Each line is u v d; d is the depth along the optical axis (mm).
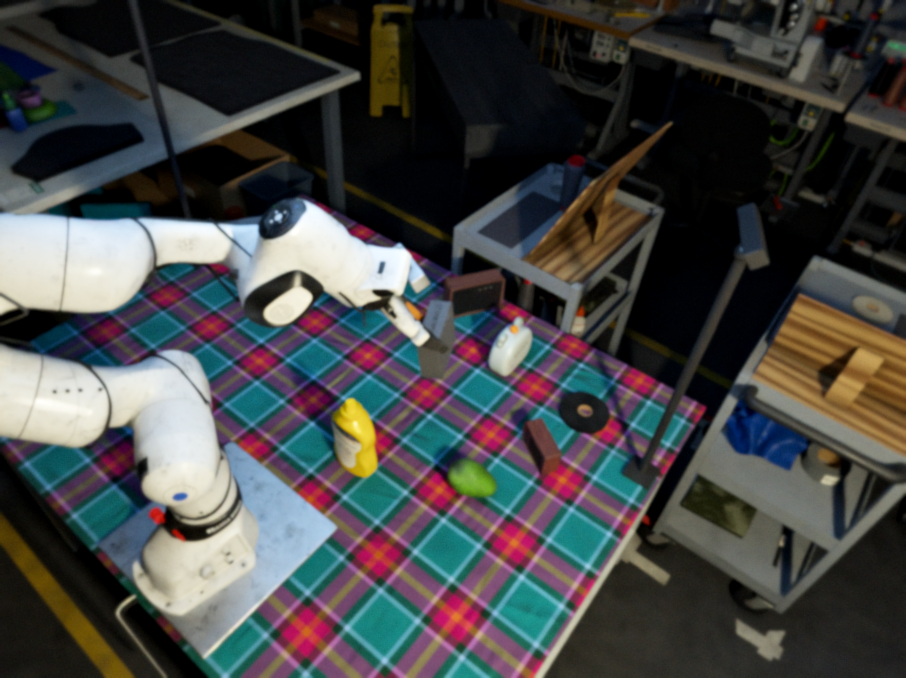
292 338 1551
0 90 2066
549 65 4383
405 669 1024
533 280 1681
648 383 1504
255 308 848
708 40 3129
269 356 1505
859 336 1273
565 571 1159
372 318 1617
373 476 1284
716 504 1919
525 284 1884
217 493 1001
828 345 1363
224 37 2544
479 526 1216
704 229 3106
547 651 1056
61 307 735
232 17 4056
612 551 1192
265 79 2269
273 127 3883
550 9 3367
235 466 1273
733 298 2923
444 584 1130
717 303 987
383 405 1416
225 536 1068
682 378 1109
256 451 1312
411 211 3297
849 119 2674
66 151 1827
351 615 1082
